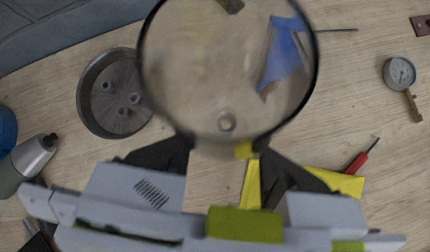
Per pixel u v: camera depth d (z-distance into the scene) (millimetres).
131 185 110
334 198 124
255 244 87
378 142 388
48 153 405
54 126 453
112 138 395
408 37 398
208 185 411
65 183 438
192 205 411
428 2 400
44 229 397
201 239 85
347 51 409
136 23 455
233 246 85
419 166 375
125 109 407
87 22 418
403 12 404
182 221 100
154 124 431
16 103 470
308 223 110
